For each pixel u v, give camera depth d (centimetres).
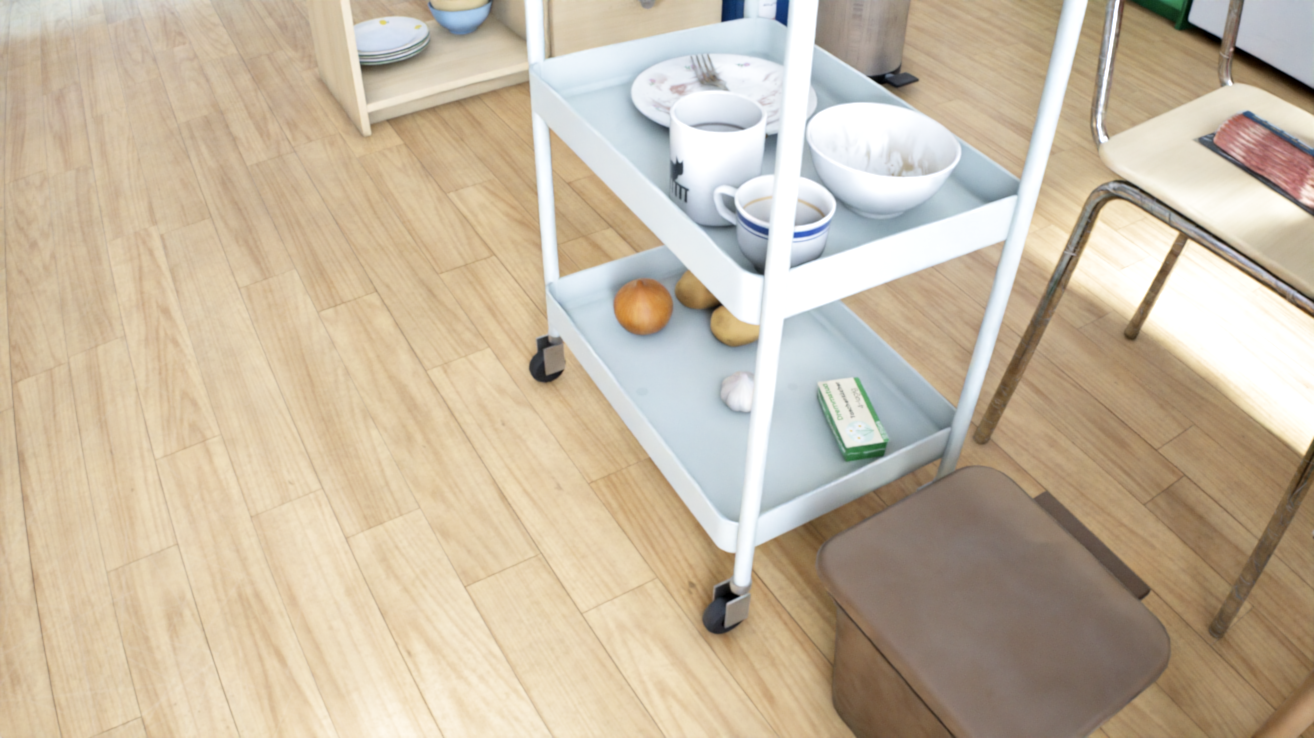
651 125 99.3
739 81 105.8
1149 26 237.4
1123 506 116.8
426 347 136.0
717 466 105.1
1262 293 150.9
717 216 84.7
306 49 211.0
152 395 127.9
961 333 140.5
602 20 189.4
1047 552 82.0
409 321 140.1
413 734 93.7
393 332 138.3
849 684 89.6
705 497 96.0
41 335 137.1
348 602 105.0
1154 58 221.1
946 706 71.5
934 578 80.1
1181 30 237.8
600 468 120.4
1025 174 81.0
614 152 86.6
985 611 77.6
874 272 79.2
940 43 217.4
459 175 169.3
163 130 184.3
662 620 104.7
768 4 193.5
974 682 72.8
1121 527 114.3
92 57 214.8
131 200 164.9
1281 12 207.1
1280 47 211.4
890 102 96.8
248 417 125.3
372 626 102.9
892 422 110.3
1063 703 71.2
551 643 102.2
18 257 152.5
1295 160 89.6
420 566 109.0
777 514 95.6
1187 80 212.9
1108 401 130.7
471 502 116.0
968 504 86.0
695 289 120.3
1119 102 200.4
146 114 190.0
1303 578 108.0
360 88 172.9
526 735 94.2
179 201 164.2
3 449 119.5
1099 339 140.4
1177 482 119.7
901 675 76.1
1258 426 127.5
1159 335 141.6
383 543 111.1
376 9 227.9
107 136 183.5
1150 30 235.2
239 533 111.3
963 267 152.4
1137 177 88.9
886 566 81.0
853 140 91.3
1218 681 98.0
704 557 110.9
